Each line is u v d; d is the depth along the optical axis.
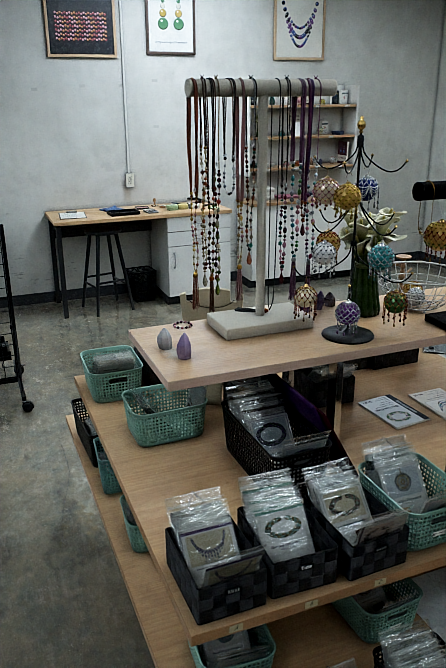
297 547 1.400
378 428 1.993
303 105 1.720
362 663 1.609
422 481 1.576
